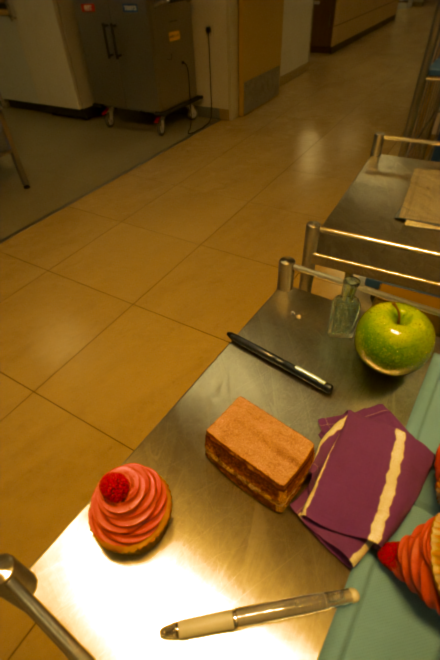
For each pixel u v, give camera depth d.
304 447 0.328
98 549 0.319
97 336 1.756
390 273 0.573
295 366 0.435
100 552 0.317
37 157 3.427
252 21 3.609
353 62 5.658
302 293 0.545
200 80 3.851
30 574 0.294
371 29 7.478
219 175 2.978
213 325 1.775
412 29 7.561
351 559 0.292
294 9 4.564
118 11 3.138
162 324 1.795
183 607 0.287
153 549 0.317
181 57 3.498
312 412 0.404
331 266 0.614
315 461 0.339
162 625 0.280
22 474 1.294
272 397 0.420
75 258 2.229
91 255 2.244
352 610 0.281
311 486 0.336
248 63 3.775
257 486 0.327
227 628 0.270
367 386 0.425
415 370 0.413
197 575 0.302
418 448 0.344
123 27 3.196
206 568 0.305
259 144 3.420
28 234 2.451
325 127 3.667
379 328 0.401
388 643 0.267
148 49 3.198
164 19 3.191
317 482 0.335
